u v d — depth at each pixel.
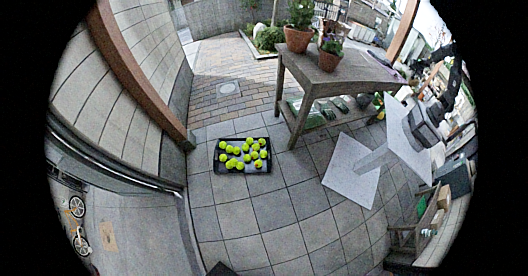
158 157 0.700
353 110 1.051
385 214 0.763
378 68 0.620
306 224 0.837
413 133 0.360
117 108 0.374
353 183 0.948
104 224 0.609
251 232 0.825
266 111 1.353
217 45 2.389
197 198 0.946
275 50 1.962
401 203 0.771
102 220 0.629
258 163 1.018
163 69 0.872
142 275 0.441
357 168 0.937
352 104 1.090
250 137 1.144
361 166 0.882
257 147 1.092
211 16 2.309
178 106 1.162
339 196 0.919
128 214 0.785
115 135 0.356
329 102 1.093
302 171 1.044
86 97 0.165
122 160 0.387
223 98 1.473
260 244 0.777
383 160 0.668
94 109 0.221
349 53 0.679
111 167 0.351
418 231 0.304
